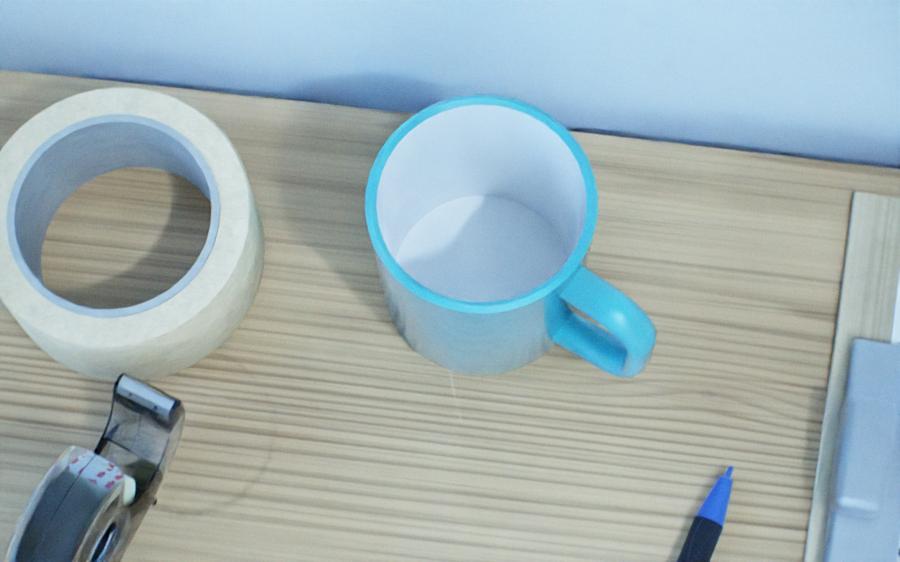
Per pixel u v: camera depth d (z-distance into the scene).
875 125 0.825
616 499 0.785
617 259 0.813
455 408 0.797
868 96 0.798
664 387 0.797
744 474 0.786
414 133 0.734
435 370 0.802
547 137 0.736
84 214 0.825
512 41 0.794
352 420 0.797
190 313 0.760
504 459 0.791
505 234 0.811
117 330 0.759
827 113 0.820
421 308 0.725
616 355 0.765
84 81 0.843
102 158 0.816
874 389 0.782
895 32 0.741
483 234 0.812
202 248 0.819
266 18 0.804
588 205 0.718
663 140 0.871
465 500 0.786
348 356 0.805
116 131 0.793
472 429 0.795
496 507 0.785
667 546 0.779
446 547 0.781
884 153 0.852
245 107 0.837
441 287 0.806
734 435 0.791
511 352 0.767
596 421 0.794
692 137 0.864
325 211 0.823
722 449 0.789
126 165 0.828
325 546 0.782
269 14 0.800
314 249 0.818
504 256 0.809
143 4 0.806
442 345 0.763
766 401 0.794
